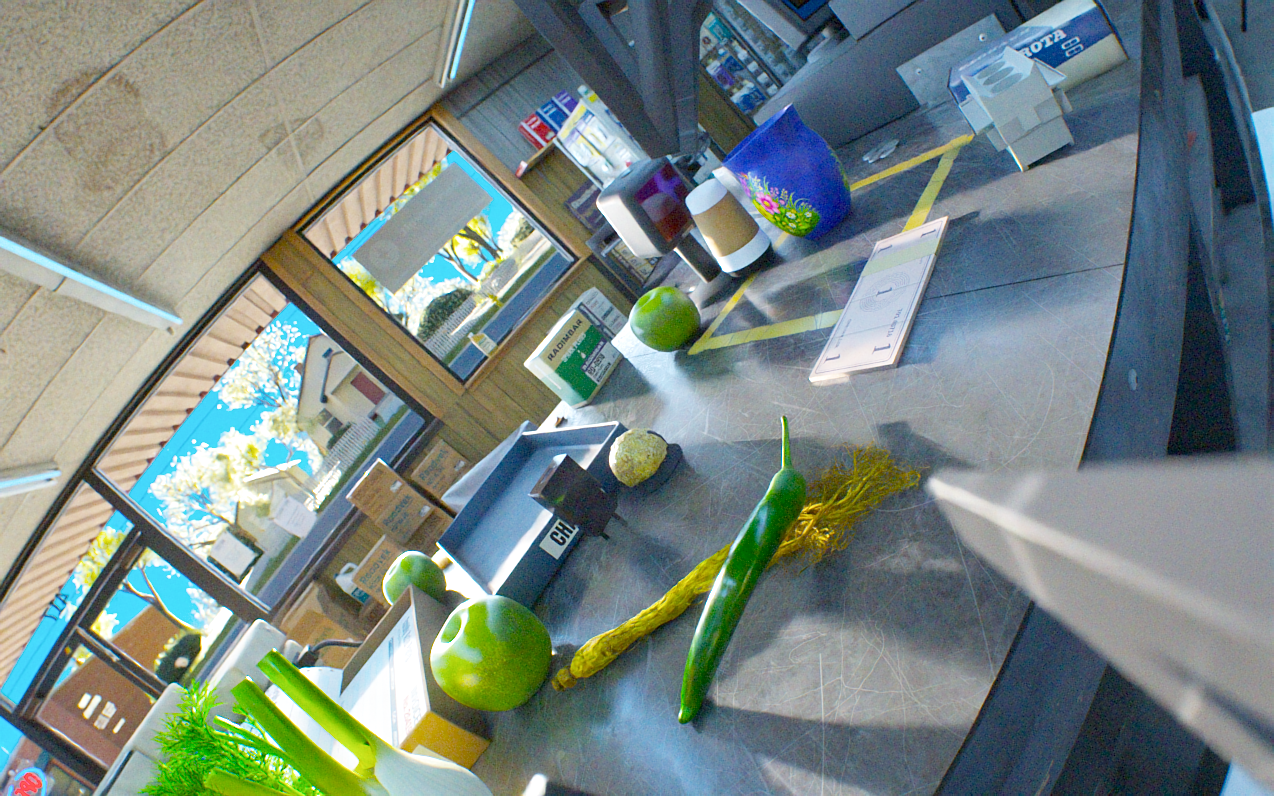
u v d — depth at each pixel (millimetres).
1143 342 205
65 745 2397
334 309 3389
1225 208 983
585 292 4014
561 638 345
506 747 294
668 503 374
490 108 3868
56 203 1249
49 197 1202
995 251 286
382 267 3595
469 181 3870
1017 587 154
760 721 193
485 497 678
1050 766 177
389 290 3617
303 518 3351
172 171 1738
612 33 188
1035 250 258
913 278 330
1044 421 189
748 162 479
